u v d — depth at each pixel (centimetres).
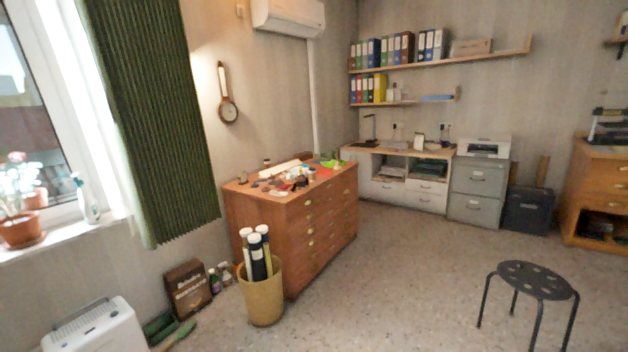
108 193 163.7
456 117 303.9
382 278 204.3
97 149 148.8
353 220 247.6
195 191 147.6
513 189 249.6
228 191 196.2
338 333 160.7
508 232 254.5
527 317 163.3
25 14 114.5
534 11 241.5
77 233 122.8
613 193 200.3
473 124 295.8
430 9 288.4
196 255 193.2
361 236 264.8
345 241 239.3
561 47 238.0
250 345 157.1
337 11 300.4
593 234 223.9
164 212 137.5
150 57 119.7
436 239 250.8
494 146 249.1
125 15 109.0
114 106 110.0
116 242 150.1
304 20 227.1
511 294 181.2
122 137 114.4
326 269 219.1
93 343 113.5
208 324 173.9
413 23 302.0
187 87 136.1
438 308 173.7
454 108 302.4
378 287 195.4
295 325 168.3
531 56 251.3
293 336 160.8
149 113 123.0
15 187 111.6
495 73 271.0
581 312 164.5
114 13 105.4
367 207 329.0
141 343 130.1
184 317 177.7
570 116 247.6
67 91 128.8
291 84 253.0
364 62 321.5
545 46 243.8
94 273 143.6
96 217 131.2
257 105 221.6
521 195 243.6
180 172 137.8
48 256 127.7
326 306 181.4
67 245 132.8
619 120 230.4
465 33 276.1
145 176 126.7
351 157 338.0
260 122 226.9
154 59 122.0
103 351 117.1
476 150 265.9
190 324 173.5
